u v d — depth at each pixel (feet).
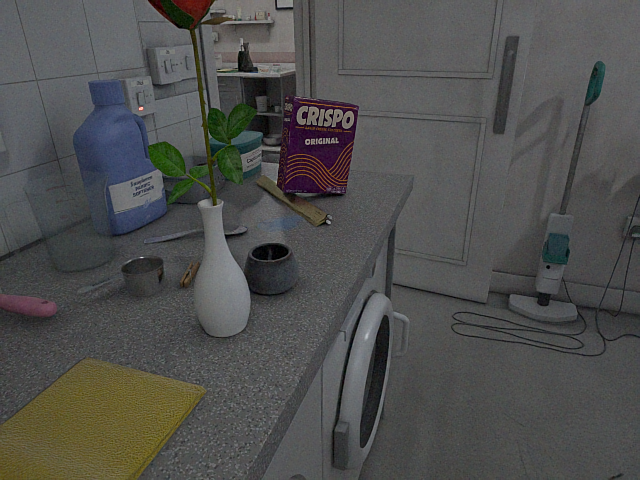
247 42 16.294
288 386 1.688
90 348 1.907
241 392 1.663
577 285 7.268
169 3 1.376
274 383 1.703
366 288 3.656
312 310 2.139
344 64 6.911
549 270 6.874
